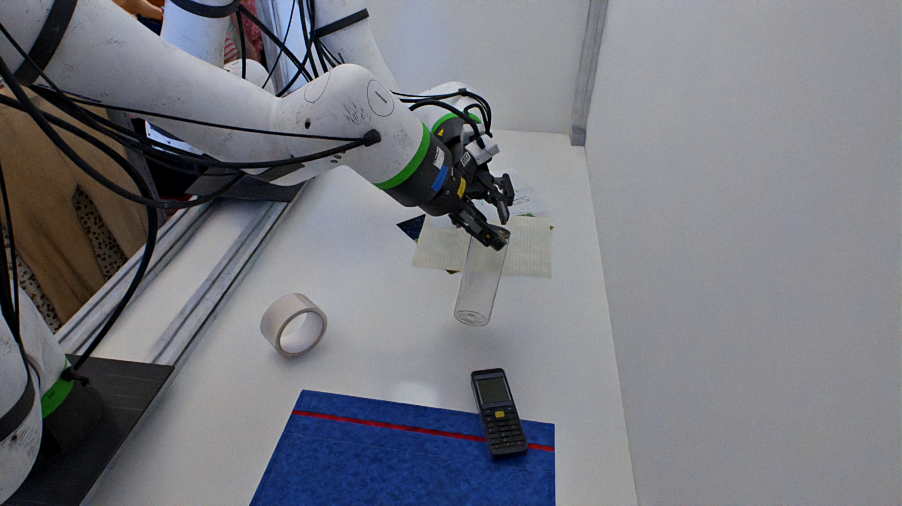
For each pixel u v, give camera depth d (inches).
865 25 12.53
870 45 12.28
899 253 10.81
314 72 33.79
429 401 32.26
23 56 17.60
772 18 17.24
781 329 15.01
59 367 26.56
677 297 24.00
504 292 40.18
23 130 53.25
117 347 35.57
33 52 18.88
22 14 18.20
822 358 13.02
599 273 42.05
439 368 34.30
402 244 44.94
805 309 13.92
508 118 62.34
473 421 30.98
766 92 17.18
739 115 19.09
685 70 25.78
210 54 35.77
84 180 60.27
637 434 28.49
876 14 12.18
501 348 35.70
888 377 10.81
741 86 19.15
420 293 40.03
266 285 40.65
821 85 14.11
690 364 21.70
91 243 62.98
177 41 34.56
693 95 24.28
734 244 18.55
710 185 21.25
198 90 23.22
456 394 32.68
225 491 27.71
